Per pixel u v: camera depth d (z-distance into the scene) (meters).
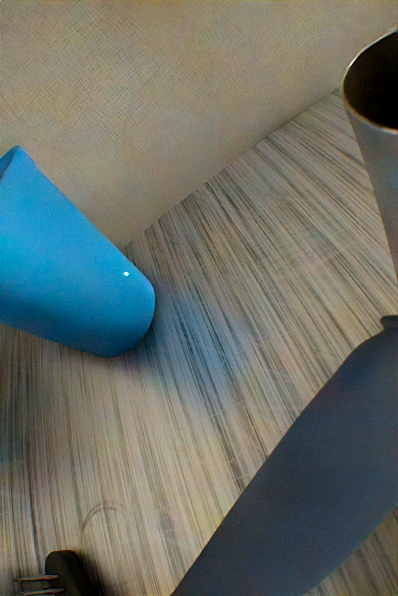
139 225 0.237
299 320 0.137
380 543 0.086
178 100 0.183
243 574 0.078
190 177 0.222
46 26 0.134
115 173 0.204
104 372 0.187
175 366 0.162
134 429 0.158
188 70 0.171
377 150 0.062
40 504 0.170
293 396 0.124
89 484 0.158
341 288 0.133
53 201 0.132
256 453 0.122
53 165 0.188
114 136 0.187
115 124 0.183
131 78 0.166
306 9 0.158
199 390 0.148
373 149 0.063
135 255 0.219
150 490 0.138
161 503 0.133
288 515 0.077
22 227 0.116
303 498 0.077
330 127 0.176
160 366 0.167
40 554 0.154
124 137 0.190
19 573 0.139
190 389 0.151
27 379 0.230
